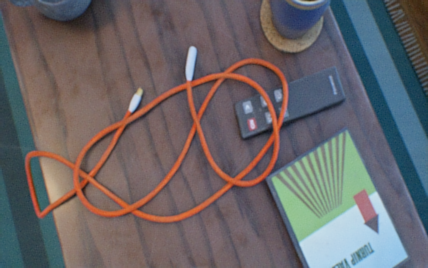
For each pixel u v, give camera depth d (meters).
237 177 0.580
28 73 0.620
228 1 0.640
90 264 0.566
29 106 0.610
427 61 1.110
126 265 0.565
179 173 0.588
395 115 1.075
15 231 1.029
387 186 0.582
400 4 1.143
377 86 1.091
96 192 0.585
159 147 0.596
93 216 0.578
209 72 0.618
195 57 0.617
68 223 0.577
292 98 0.589
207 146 0.596
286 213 0.561
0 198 1.045
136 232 0.573
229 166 0.590
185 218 0.576
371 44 1.114
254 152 0.593
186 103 0.609
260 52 0.623
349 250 0.551
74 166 0.584
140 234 0.573
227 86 0.613
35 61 0.624
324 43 0.625
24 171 1.058
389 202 0.577
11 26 0.636
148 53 0.625
